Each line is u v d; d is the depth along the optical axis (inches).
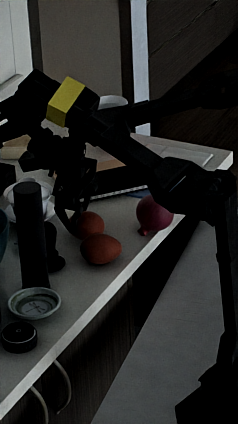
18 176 106.19
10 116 80.26
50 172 93.57
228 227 74.36
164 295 95.65
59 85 76.67
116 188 102.47
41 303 88.75
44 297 89.19
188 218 113.16
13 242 96.81
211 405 79.69
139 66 173.85
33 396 86.14
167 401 84.48
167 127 194.74
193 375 86.87
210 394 79.78
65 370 89.93
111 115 90.29
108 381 97.42
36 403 86.78
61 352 86.15
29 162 93.82
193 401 83.82
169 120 196.89
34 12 115.98
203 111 199.33
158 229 96.39
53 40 175.73
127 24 168.92
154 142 110.90
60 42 175.36
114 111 90.63
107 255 92.43
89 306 88.82
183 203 73.66
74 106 76.07
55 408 89.73
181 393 85.18
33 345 84.49
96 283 91.38
